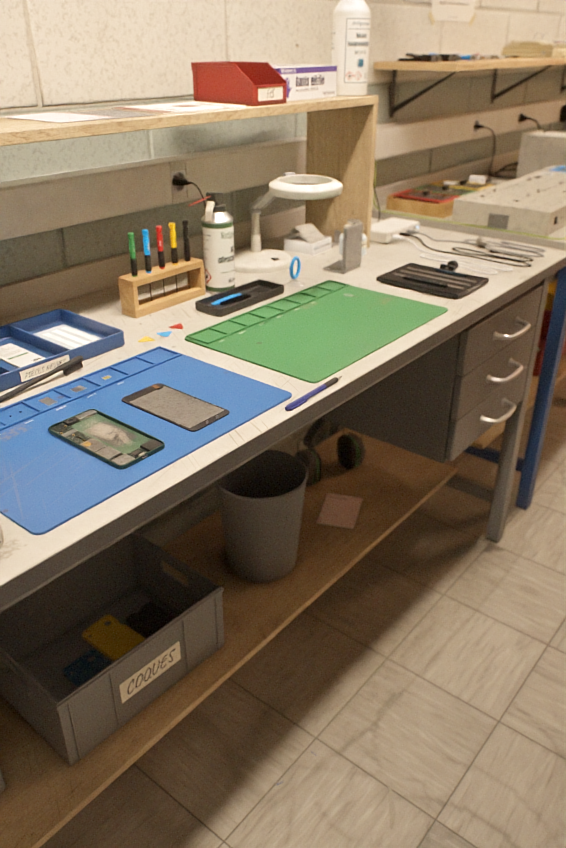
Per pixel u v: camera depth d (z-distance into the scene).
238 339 1.266
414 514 2.333
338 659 1.787
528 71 2.898
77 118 1.155
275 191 1.336
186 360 1.183
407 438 1.724
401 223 1.944
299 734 1.594
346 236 1.590
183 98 1.573
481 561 2.124
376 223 1.943
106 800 1.455
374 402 1.747
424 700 1.677
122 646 1.565
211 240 1.443
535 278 1.644
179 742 1.575
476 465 2.603
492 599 1.980
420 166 2.453
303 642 1.837
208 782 1.491
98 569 1.618
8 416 1.006
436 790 1.476
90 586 1.616
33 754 1.337
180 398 1.053
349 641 1.841
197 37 1.548
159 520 1.945
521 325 1.761
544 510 2.355
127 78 1.442
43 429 0.973
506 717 1.635
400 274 1.583
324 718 1.632
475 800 1.457
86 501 0.822
